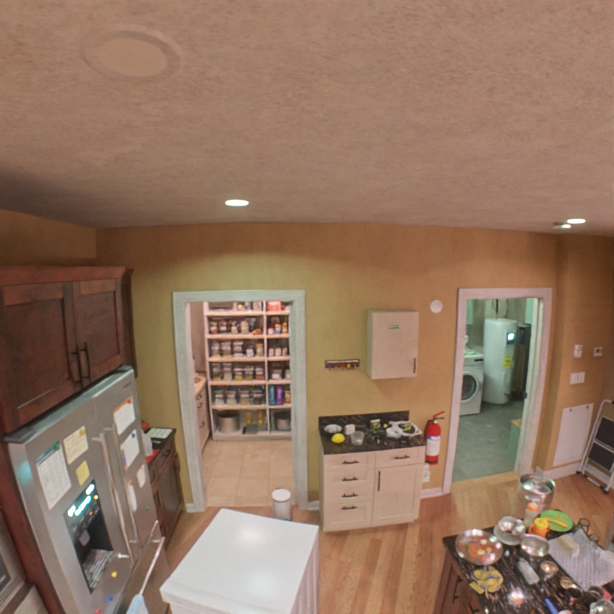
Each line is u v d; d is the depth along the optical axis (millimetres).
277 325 4250
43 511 877
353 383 2895
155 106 677
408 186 1492
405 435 2618
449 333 2950
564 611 945
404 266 2849
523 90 590
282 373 4627
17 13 319
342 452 2466
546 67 497
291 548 1517
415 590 1978
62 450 1042
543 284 3021
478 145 932
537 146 885
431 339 2936
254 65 553
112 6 356
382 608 1848
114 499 1283
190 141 911
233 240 2680
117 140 842
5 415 831
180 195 1599
